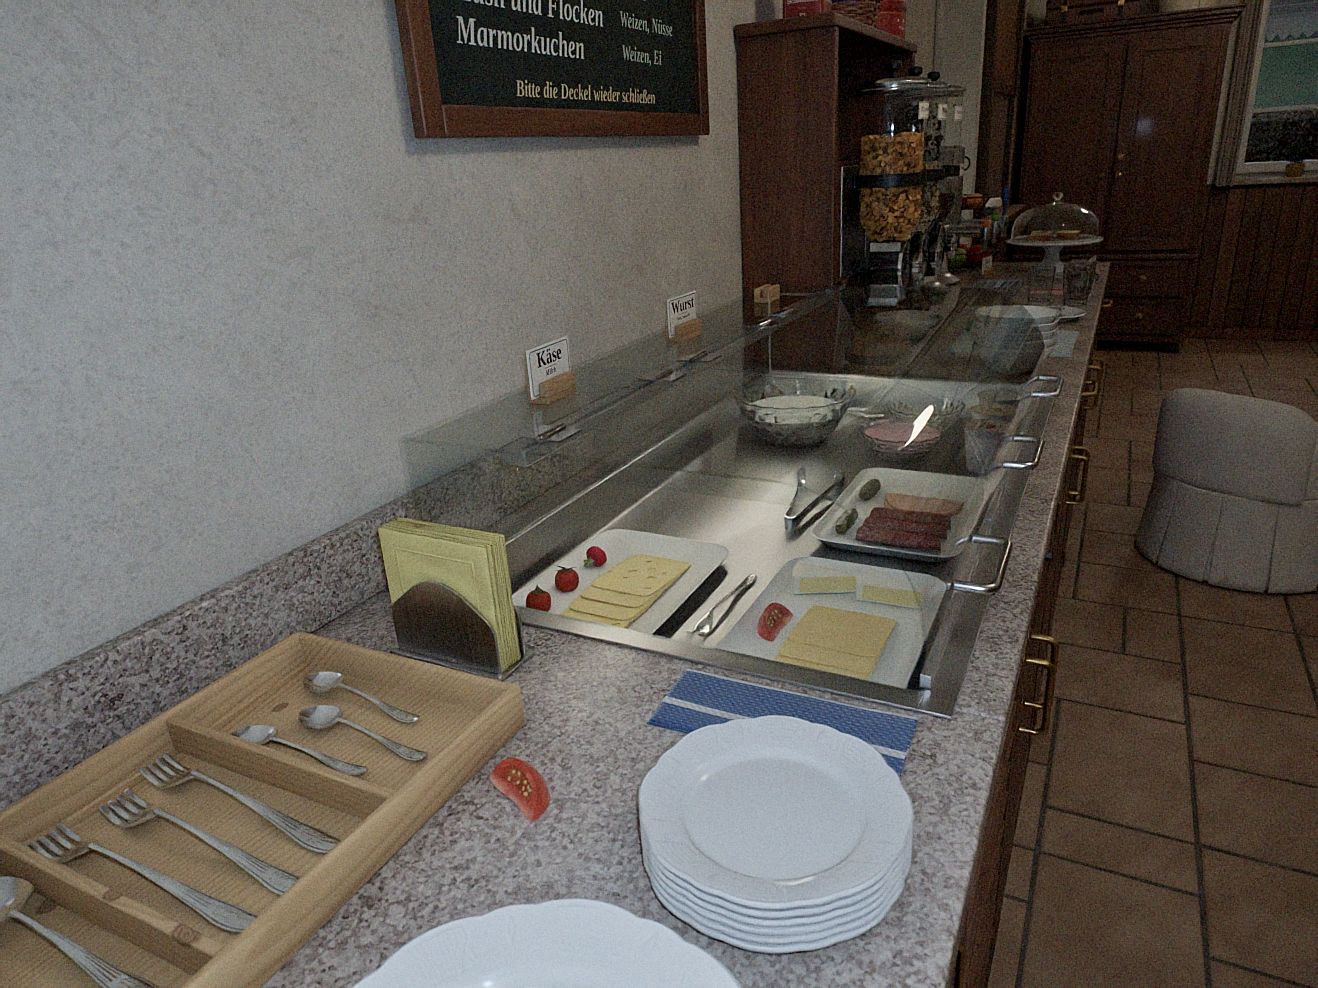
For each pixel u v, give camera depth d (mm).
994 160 5128
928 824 574
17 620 642
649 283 1445
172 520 742
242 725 715
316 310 851
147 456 716
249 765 644
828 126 1613
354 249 884
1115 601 2606
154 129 691
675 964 405
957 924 501
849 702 706
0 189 602
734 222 1728
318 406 866
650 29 1329
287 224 810
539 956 419
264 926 483
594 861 561
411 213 949
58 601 667
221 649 774
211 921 522
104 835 602
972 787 604
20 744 633
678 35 1409
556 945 422
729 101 1644
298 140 811
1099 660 2319
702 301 1637
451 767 620
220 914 526
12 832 586
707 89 1502
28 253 622
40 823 602
